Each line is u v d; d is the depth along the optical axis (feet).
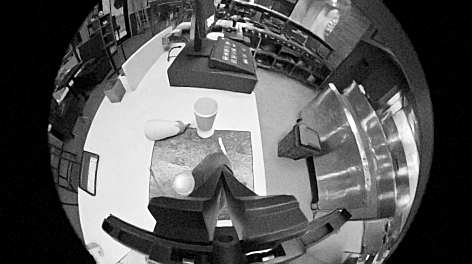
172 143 1.241
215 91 1.770
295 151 4.090
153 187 0.955
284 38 5.482
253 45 6.553
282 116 5.984
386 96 3.210
